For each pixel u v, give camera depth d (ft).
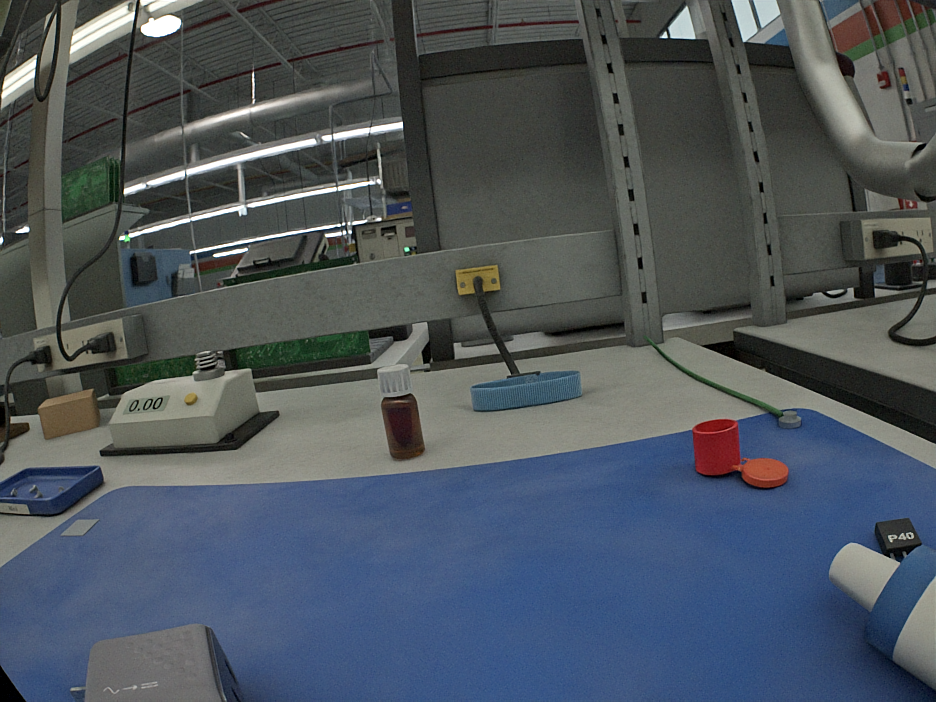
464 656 0.478
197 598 0.584
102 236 3.184
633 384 1.521
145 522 0.828
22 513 0.804
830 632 0.385
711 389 1.339
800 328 1.933
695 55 2.313
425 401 1.658
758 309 2.104
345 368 2.495
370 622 0.549
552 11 28.556
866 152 1.557
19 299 3.193
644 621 0.494
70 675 0.357
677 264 2.378
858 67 11.374
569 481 0.906
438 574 0.652
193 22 20.718
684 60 2.316
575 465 0.975
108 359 1.903
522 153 2.299
